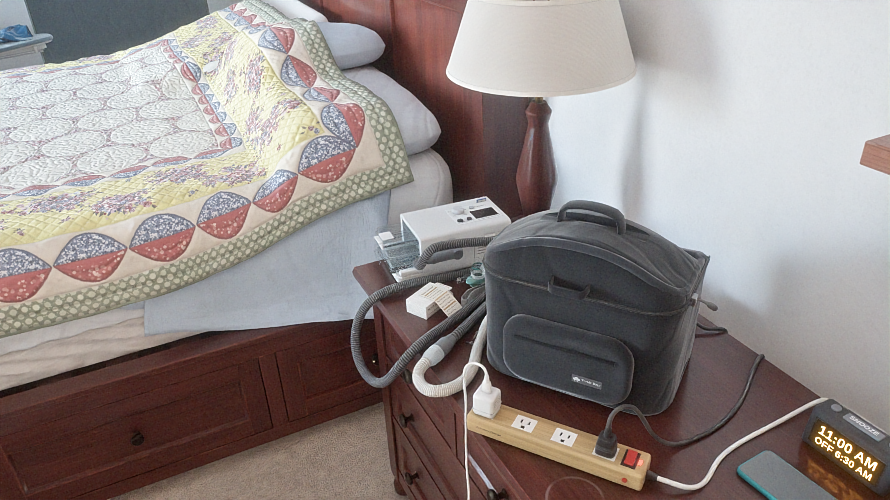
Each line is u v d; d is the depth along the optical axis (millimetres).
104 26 4092
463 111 1976
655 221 1590
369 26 2521
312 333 1931
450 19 1931
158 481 2008
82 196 1794
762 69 1225
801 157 1199
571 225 1110
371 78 2183
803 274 1257
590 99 1694
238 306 1876
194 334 1891
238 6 3144
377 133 1868
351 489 1953
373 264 1608
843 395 1245
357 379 2087
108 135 2205
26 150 2109
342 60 2220
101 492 1852
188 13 4262
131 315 1766
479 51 1360
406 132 1915
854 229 1143
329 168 1830
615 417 1146
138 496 1963
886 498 985
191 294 1801
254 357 1881
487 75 1352
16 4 4189
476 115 1885
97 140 2162
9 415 1643
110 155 2039
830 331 1236
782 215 1266
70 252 1636
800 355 1310
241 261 1793
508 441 1096
